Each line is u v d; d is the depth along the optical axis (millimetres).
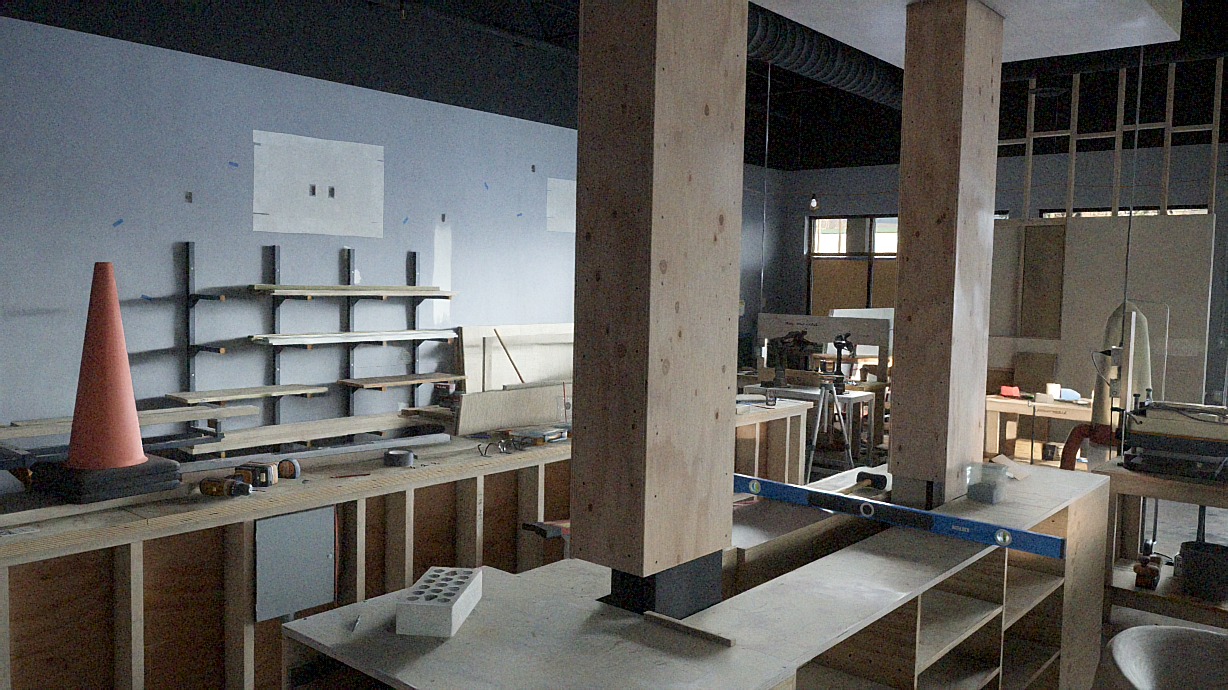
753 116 12840
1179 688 2804
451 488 4151
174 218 6966
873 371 9847
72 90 6393
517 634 1945
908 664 2434
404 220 8540
